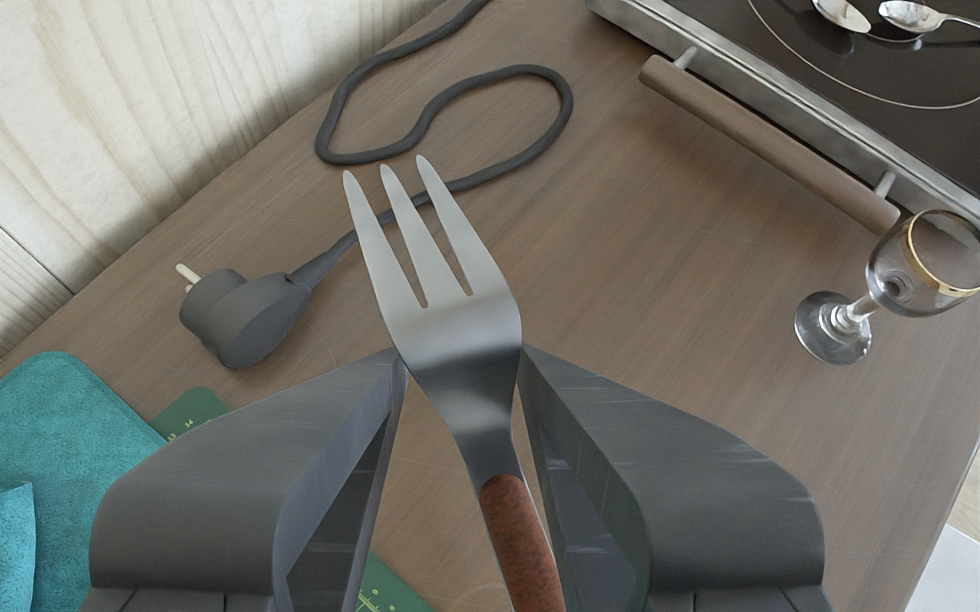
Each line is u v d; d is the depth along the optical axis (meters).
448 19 0.439
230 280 0.312
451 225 0.147
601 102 0.424
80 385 0.314
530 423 0.134
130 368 0.323
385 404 0.123
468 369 0.132
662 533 0.070
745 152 0.420
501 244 0.374
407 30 0.433
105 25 0.273
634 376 0.350
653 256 0.381
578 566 0.105
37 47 0.254
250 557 0.067
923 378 0.369
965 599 0.412
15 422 0.302
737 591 0.070
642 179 0.402
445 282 0.136
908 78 0.412
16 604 0.253
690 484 0.076
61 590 0.272
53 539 0.281
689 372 0.355
